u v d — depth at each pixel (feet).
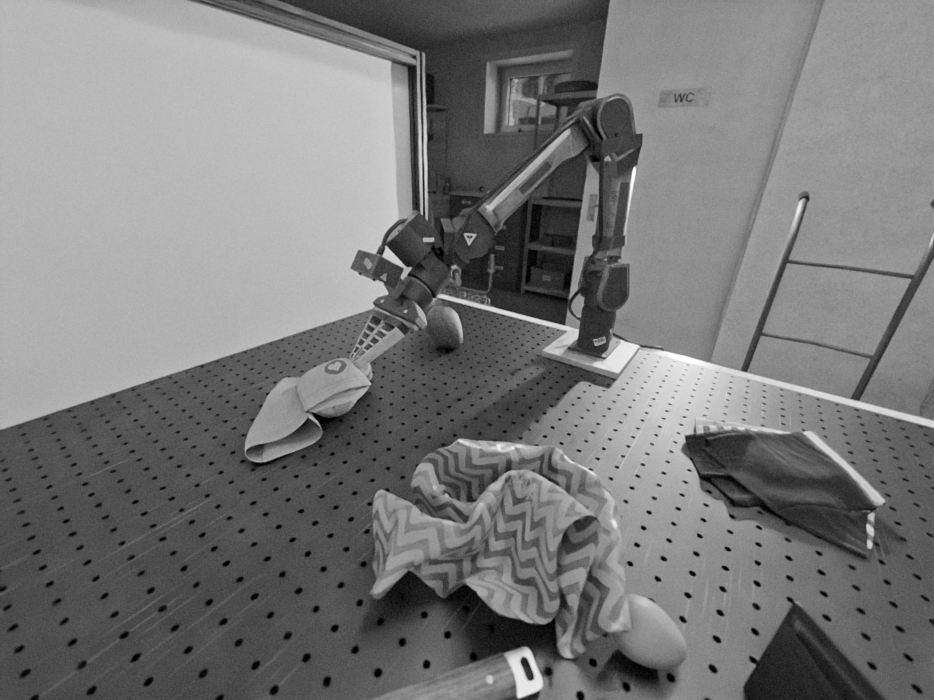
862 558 1.241
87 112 1.655
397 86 2.900
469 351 2.572
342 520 1.318
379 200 3.045
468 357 2.490
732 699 0.895
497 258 13.398
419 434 1.757
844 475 1.474
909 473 1.614
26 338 1.684
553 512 1.003
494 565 1.156
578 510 0.961
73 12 1.549
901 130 4.242
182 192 2.003
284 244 2.517
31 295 1.663
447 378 2.233
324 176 2.618
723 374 2.382
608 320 2.387
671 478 1.549
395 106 2.933
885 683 0.930
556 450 1.310
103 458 1.551
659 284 7.132
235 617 1.025
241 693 0.877
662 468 1.601
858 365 5.104
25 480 1.432
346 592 1.096
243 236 2.301
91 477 1.457
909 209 4.397
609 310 2.324
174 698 0.865
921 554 1.260
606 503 1.145
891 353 4.878
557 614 1.002
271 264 2.482
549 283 12.869
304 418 1.647
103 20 1.621
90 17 1.589
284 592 1.090
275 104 2.251
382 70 2.761
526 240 12.556
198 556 1.180
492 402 2.017
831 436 1.834
